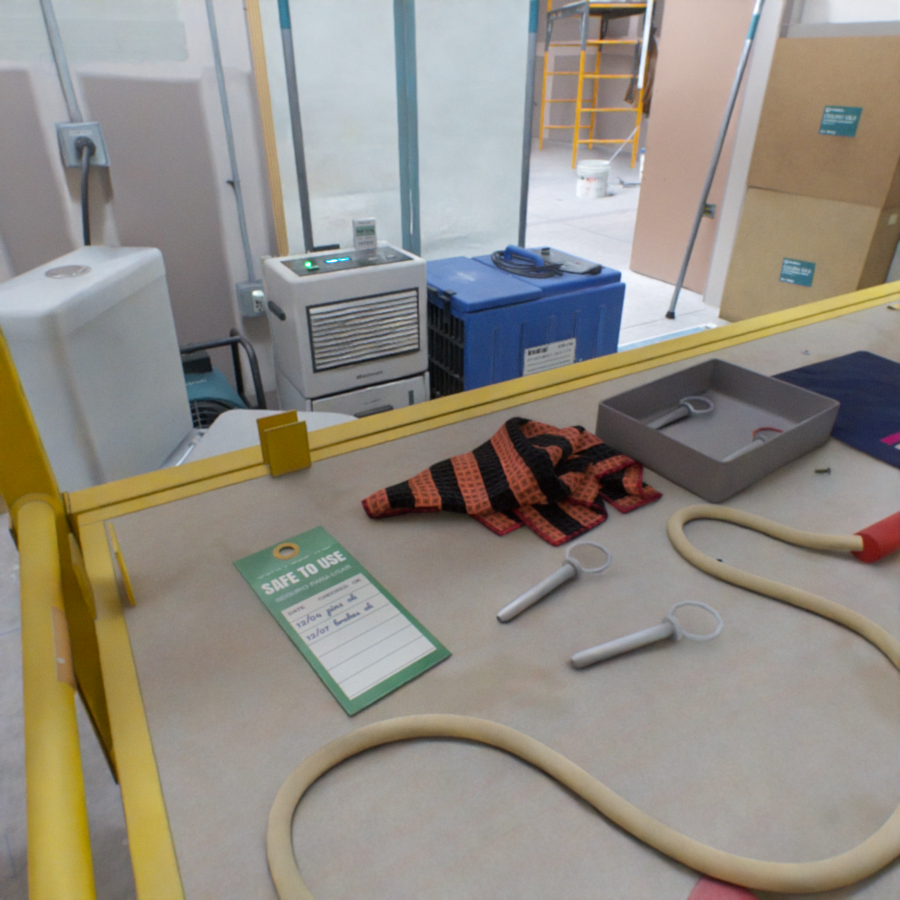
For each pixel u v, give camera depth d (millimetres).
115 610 484
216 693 422
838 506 595
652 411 741
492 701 416
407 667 436
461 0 2125
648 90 7269
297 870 321
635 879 326
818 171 2675
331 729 399
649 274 3865
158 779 371
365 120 9487
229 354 2183
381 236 2346
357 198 6080
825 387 803
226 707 413
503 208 2544
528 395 789
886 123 2422
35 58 1617
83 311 1045
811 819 351
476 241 2542
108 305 1111
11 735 1266
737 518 566
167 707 413
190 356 1838
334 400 1876
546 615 480
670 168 3548
